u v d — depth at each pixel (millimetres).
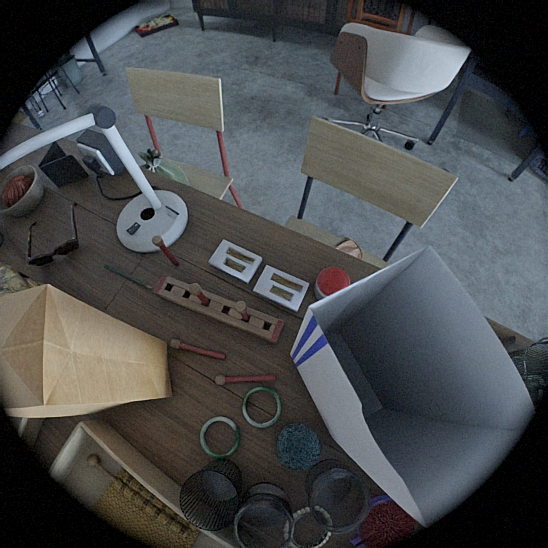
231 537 336
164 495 348
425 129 1784
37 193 634
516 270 1328
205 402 457
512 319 1219
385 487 186
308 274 550
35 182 615
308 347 247
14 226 628
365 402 449
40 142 312
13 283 411
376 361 391
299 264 560
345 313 320
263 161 1669
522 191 1557
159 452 423
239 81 2052
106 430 413
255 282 546
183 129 1822
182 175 921
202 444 418
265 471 411
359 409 160
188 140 1771
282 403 454
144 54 2358
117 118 1921
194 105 810
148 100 853
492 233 1426
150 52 2367
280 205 1527
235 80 2060
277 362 482
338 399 213
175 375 476
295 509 385
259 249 577
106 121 372
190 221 611
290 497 393
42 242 602
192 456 421
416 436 267
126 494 370
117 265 570
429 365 257
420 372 279
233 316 484
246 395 450
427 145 1715
